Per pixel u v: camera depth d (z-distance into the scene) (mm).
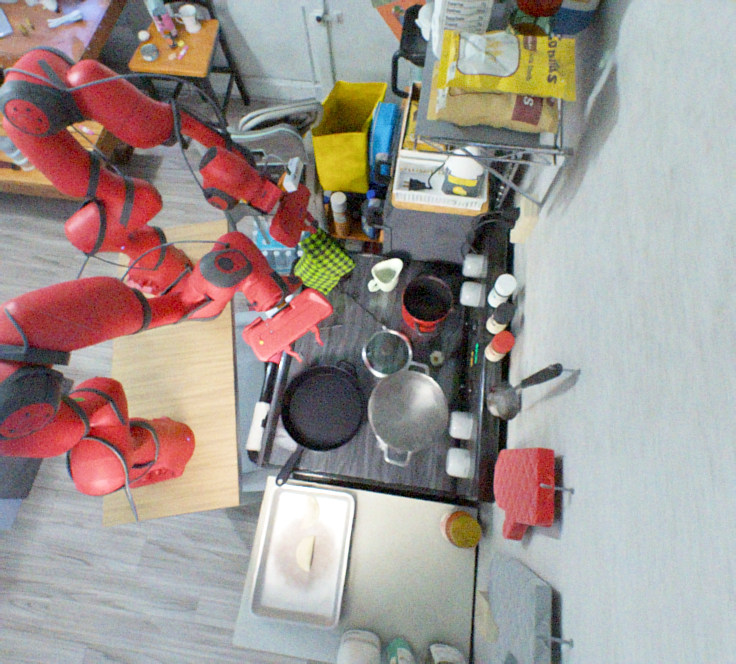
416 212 1199
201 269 842
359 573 1151
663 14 563
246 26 2510
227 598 1927
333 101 1739
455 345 1372
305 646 1095
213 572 1964
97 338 685
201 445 1249
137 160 2806
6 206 2694
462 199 1109
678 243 467
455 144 789
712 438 381
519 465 776
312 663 1838
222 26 2532
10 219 2659
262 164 1572
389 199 1311
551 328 830
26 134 888
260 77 2817
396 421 1286
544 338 863
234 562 1977
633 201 577
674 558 409
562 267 814
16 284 2500
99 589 1947
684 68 499
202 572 1965
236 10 2430
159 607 1919
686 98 487
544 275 916
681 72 504
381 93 1763
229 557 1985
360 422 1262
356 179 1767
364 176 1749
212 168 983
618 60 684
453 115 710
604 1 778
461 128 750
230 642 1868
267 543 1171
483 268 1238
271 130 1447
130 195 1083
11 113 796
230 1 2387
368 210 1363
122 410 946
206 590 1939
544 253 936
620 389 547
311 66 1842
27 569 1980
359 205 1967
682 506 407
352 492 1223
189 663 1844
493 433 1020
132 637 1880
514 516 767
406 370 1216
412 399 1308
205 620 1899
